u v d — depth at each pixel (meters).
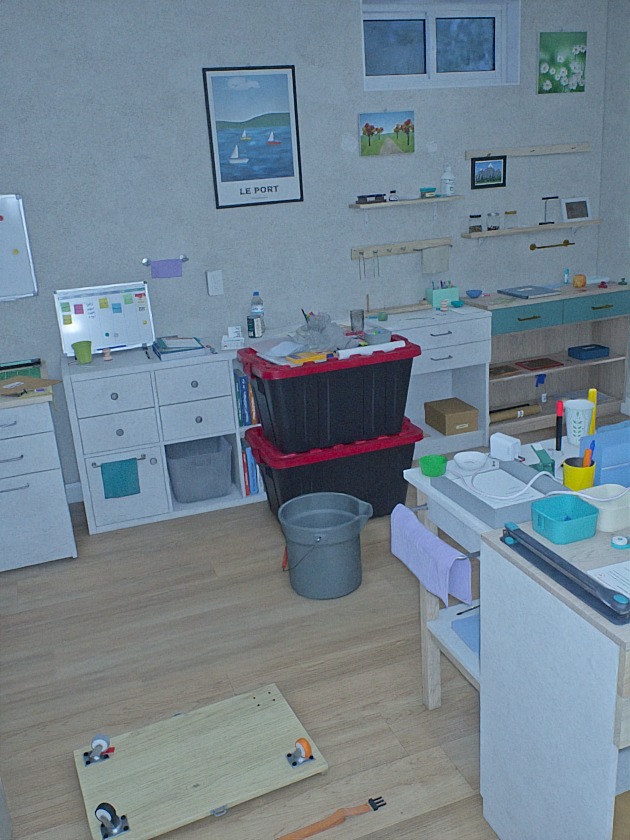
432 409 4.225
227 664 2.532
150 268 3.704
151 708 2.349
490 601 1.665
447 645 2.062
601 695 1.348
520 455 2.058
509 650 1.624
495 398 4.570
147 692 2.423
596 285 4.351
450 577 1.848
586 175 4.395
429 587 1.854
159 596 2.965
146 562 3.231
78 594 3.021
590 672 1.367
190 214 3.700
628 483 1.849
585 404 2.160
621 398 4.539
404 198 3.932
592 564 1.502
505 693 1.671
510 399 4.609
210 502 3.686
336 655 2.537
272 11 3.579
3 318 3.539
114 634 2.741
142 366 3.378
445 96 3.980
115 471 3.427
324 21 3.672
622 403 4.563
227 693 2.392
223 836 1.881
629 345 4.447
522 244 4.373
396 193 4.031
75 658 2.620
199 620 2.789
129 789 1.992
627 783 1.853
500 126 4.131
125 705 2.371
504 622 1.624
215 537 3.405
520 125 4.170
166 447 3.860
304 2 3.617
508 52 4.129
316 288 4.021
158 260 3.637
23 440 3.066
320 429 3.246
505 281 4.400
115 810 1.868
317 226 3.933
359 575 2.915
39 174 3.429
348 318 4.031
